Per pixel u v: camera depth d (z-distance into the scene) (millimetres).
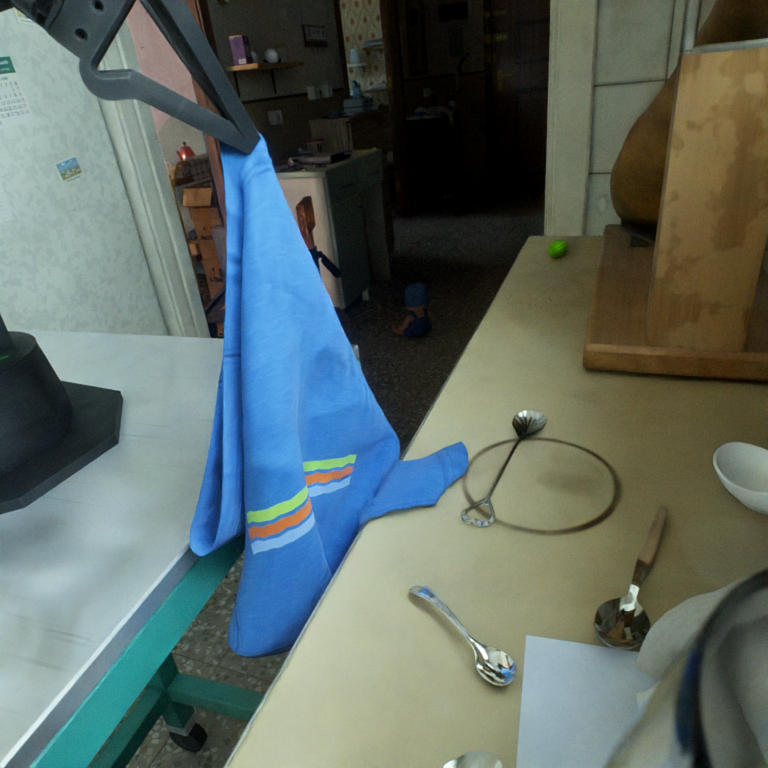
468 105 5465
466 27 5170
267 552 337
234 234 300
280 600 349
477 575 316
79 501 414
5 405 431
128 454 463
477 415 461
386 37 4546
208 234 3324
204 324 1751
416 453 423
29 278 1239
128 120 1423
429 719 248
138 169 1466
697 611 233
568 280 718
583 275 729
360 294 3330
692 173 411
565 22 1009
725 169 403
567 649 271
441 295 3308
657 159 551
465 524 352
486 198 5588
